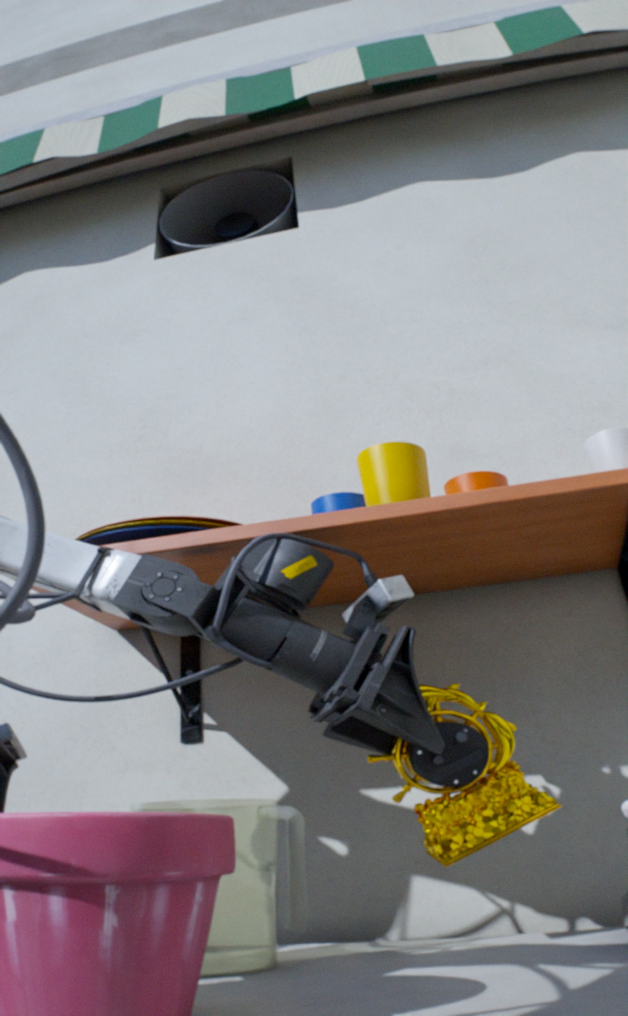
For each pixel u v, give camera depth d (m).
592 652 0.821
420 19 1.631
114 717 0.920
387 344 1.124
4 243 1.534
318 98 1.429
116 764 0.887
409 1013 0.368
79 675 0.963
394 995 0.419
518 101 1.370
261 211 1.558
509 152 1.293
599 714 0.785
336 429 1.065
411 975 0.486
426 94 1.395
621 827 0.721
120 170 1.527
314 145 1.444
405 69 1.235
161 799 0.852
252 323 1.218
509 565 0.832
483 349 1.075
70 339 1.311
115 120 1.403
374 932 0.725
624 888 0.691
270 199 1.516
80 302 1.360
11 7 2.384
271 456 1.069
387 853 0.764
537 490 0.678
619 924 0.675
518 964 0.494
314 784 0.820
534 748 0.783
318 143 1.445
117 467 1.129
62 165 1.512
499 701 0.818
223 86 1.361
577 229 1.155
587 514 0.716
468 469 0.980
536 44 1.196
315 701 0.657
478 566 0.829
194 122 1.442
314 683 0.637
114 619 0.936
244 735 0.869
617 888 0.693
